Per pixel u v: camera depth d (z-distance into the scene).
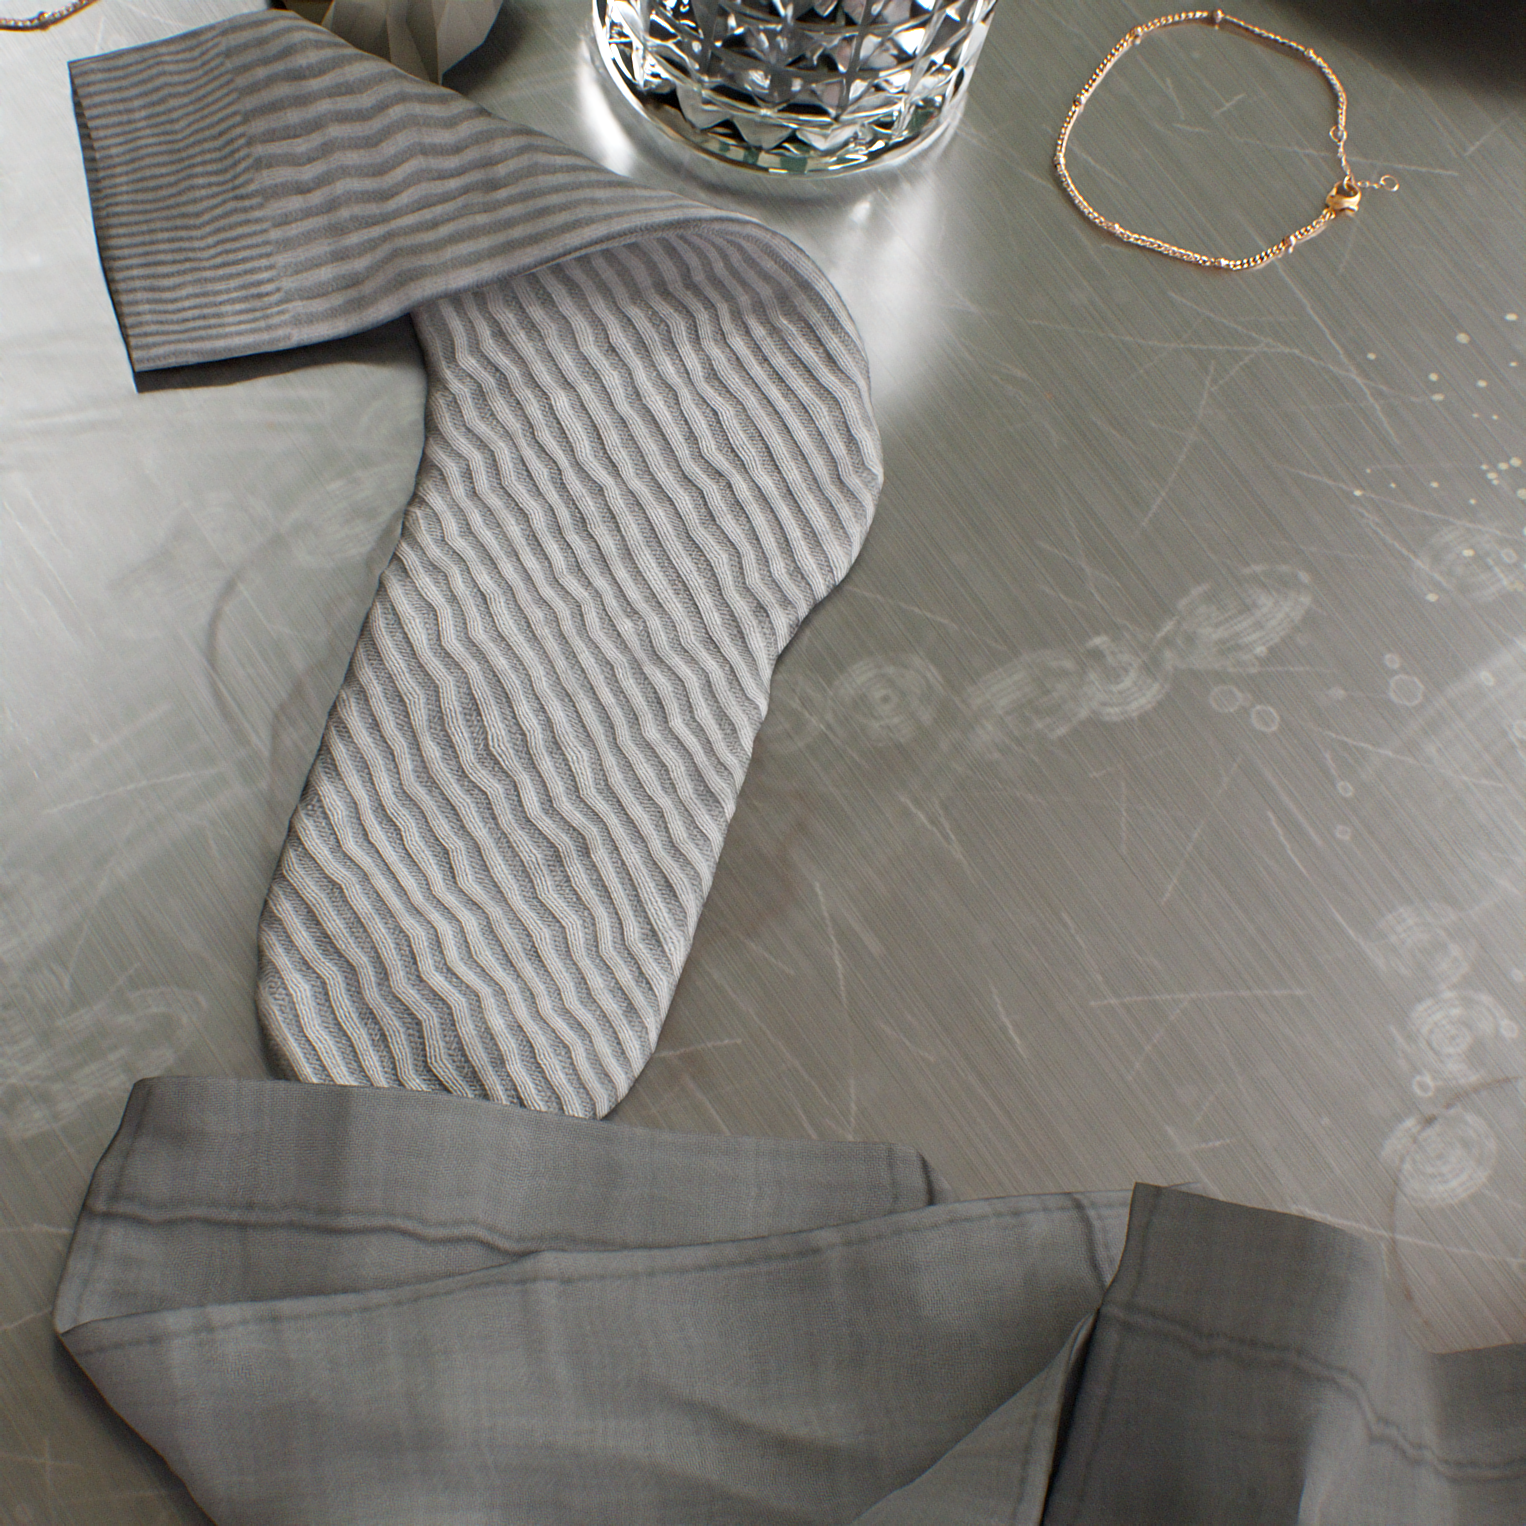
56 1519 0.644
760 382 0.755
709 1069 0.695
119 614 0.722
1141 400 0.772
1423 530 0.766
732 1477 0.657
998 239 0.785
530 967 0.692
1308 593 0.756
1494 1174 0.705
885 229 0.783
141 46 0.771
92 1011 0.685
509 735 0.710
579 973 0.693
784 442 0.750
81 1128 0.675
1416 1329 0.689
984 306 0.777
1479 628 0.758
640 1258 0.671
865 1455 0.660
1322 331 0.785
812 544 0.740
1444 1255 0.697
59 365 0.744
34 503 0.730
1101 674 0.742
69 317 0.749
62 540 0.727
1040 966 0.713
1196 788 0.734
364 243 0.752
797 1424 0.662
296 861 0.697
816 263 0.777
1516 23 0.828
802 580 0.736
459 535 0.731
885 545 0.749
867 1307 0.670
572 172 0.754
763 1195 0.681
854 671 0.736
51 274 0.753
